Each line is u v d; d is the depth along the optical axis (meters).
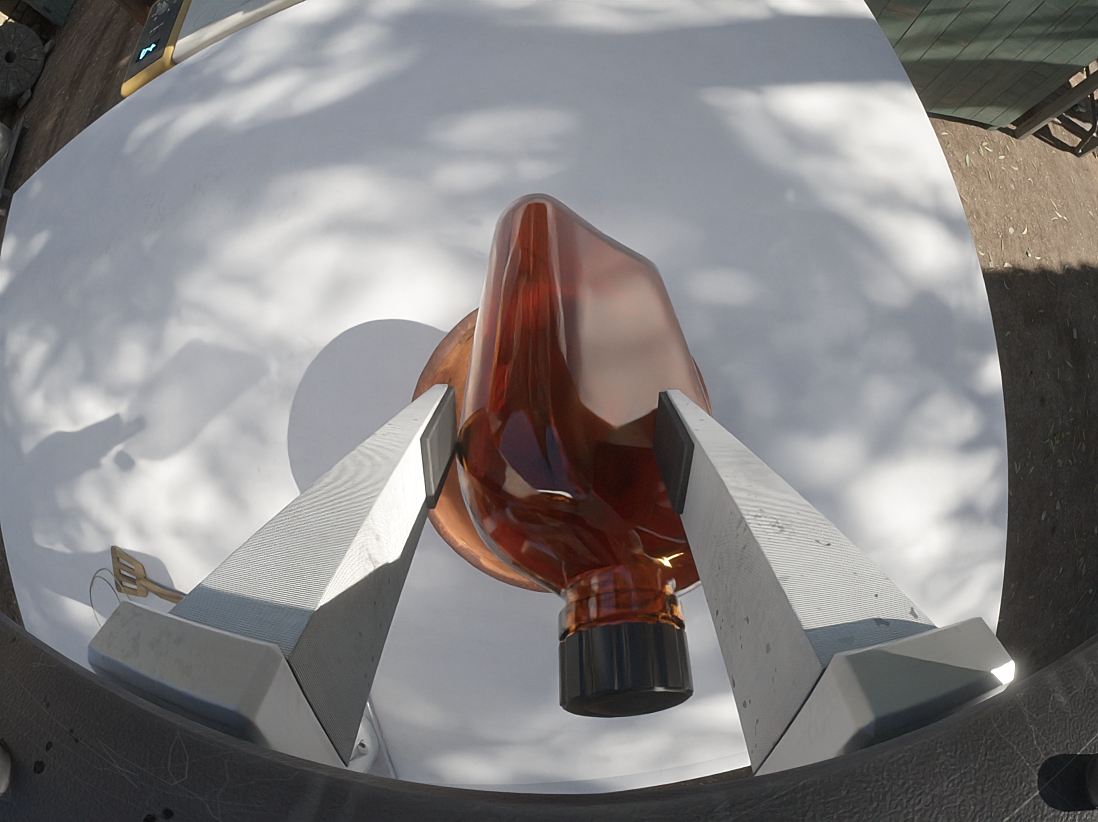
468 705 0.506
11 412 0.577
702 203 0.506
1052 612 1.089
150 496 0.541
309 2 0.553
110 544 0.546
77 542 0.553
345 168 0.534
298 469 0.525
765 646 0.060
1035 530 1.117
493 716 0.504
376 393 0.522
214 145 0.551
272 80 0.549
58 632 0.557
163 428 0.541
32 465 0.567
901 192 0.490
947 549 0.473
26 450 0.570
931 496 0.478
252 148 0.545
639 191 0.511
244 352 0.535
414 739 0.508
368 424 0.521
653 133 0.512
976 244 1.166
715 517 0.089
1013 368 1.146
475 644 0.507
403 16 0.539
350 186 0.532
